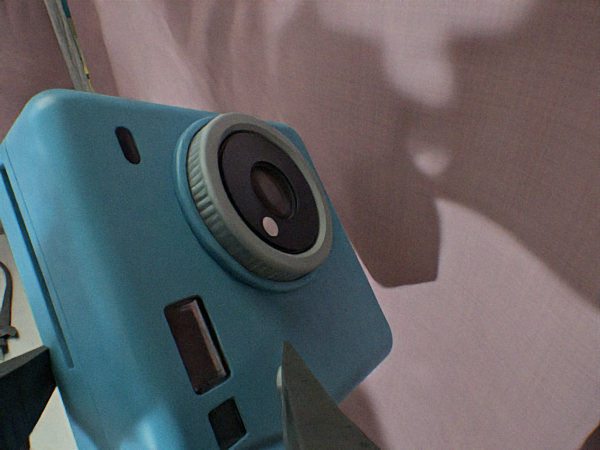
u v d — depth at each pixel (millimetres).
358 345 164
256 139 153
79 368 107
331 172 246
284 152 164
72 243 102
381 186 223
